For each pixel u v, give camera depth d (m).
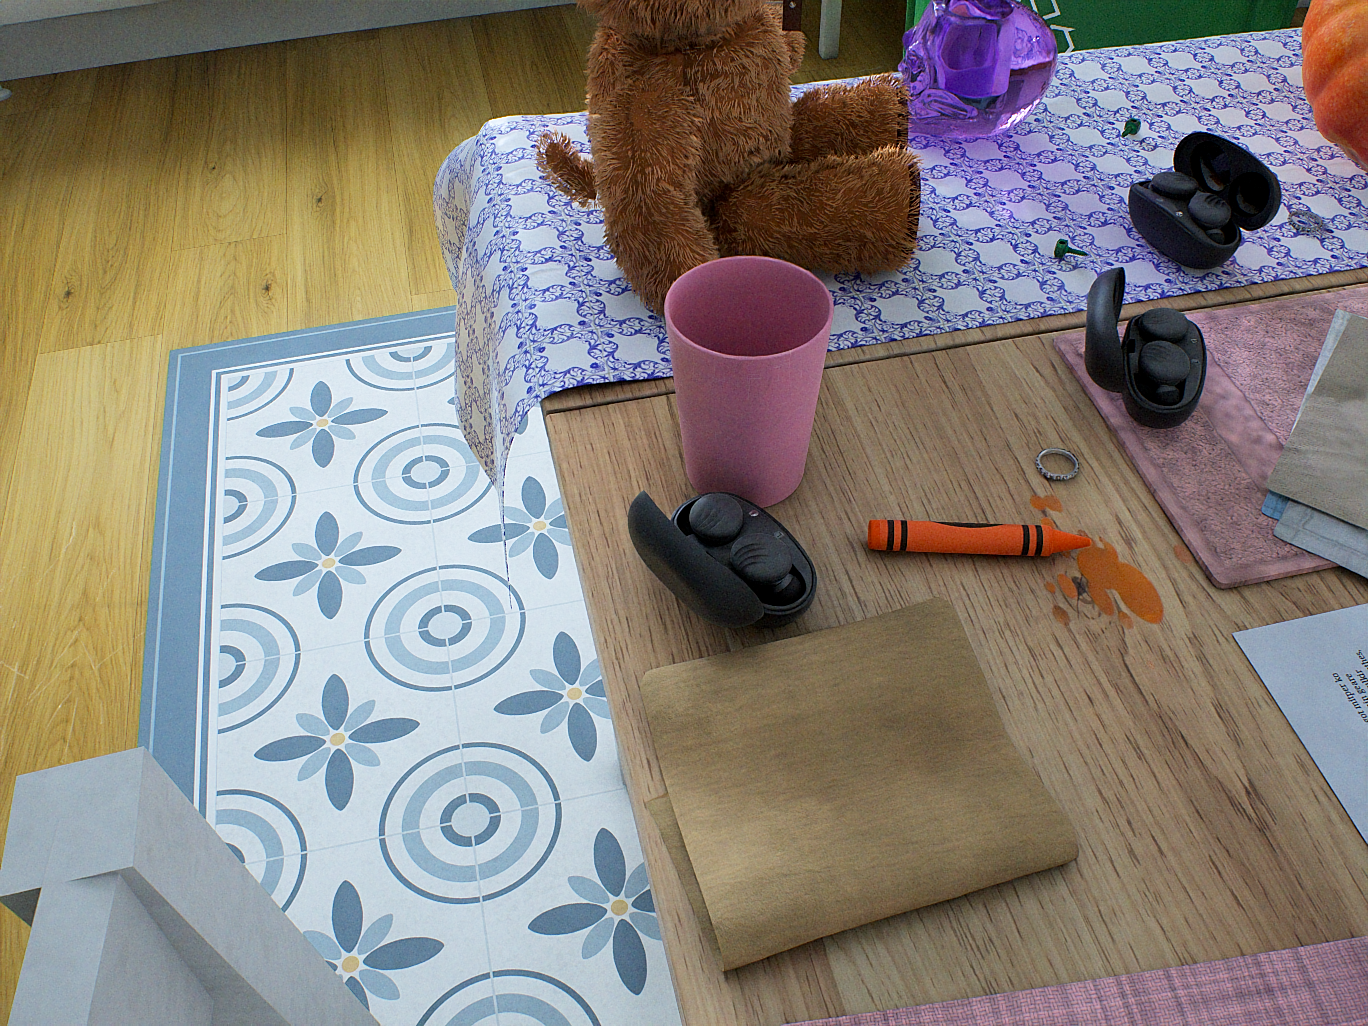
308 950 0.399
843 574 0.573
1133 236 0.751
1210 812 0.486
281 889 1.278
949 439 0.633
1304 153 0.813
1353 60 0.725
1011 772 0.492
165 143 2.309
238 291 1.985
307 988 0.389
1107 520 0.593
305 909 1.263
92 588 1.563
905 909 0.452
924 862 0.456
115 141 2.320
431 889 1.277
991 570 0.573
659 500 0.608
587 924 1.249
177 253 2.062
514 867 1.293
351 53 2.536
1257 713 0.517
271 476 1.693
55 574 1.580
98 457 1.728
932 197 0.781
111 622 1.525
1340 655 0.535
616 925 1.247
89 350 1.891
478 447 0.844
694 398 0.556
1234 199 0.733
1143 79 0.875
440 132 2.309
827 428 0.640
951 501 0.604
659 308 0.686
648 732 0.517
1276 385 0.652
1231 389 0.650
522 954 1.228
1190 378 0.613
